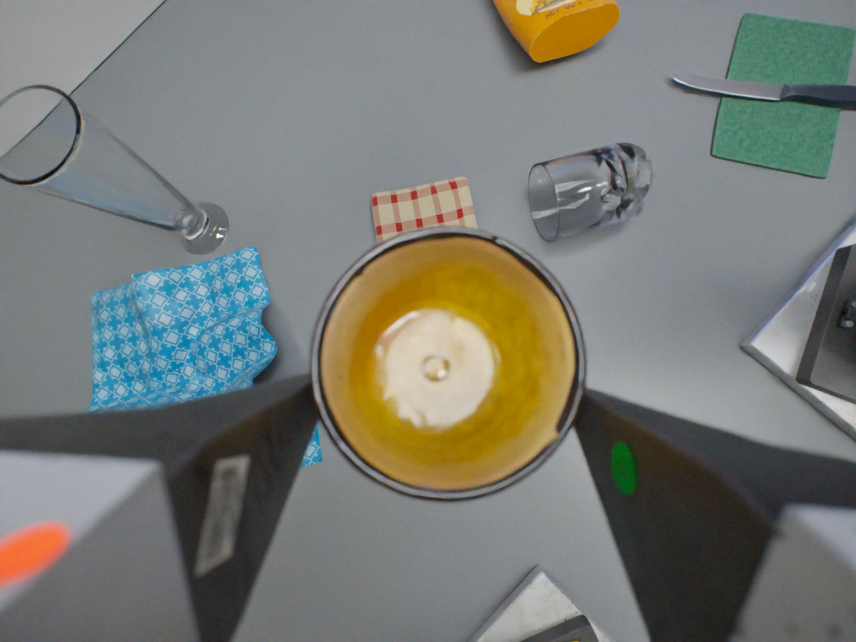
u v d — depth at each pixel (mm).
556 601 346
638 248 393
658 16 421
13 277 450
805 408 362
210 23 470
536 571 357
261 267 422
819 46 398
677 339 379
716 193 393
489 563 369
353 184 428
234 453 55
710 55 411
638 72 416
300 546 385
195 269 427
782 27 404
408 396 116
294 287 419
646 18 422
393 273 99
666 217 394
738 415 366
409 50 442
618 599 355
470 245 94
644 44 419
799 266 377
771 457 52
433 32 442
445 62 437
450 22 442
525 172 413
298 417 81
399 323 120
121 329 415
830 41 398
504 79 428
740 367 371
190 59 466
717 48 411
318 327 84
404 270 100
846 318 335
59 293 443
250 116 450
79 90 474
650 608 58
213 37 467
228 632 56
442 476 84
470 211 401
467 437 109
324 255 421
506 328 113
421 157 425
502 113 423
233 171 443
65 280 444
